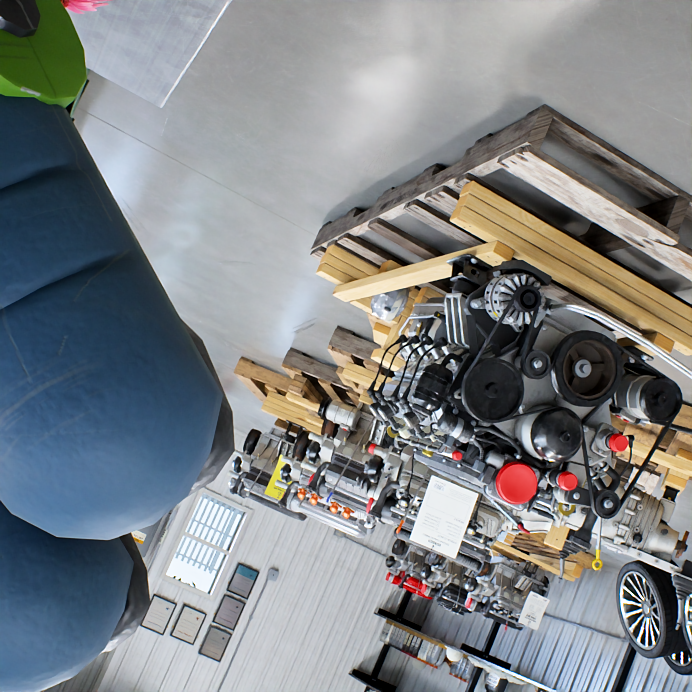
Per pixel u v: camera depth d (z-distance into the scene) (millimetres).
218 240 5494
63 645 68
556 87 2734
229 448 66
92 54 1162
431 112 3162
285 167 4102
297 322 6486
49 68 63
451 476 3305
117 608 71
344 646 13699
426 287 4248
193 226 5444
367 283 3991
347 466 6028
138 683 12891
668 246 2982
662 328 3281
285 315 6446
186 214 5291
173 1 963
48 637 67
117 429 57
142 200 5388
